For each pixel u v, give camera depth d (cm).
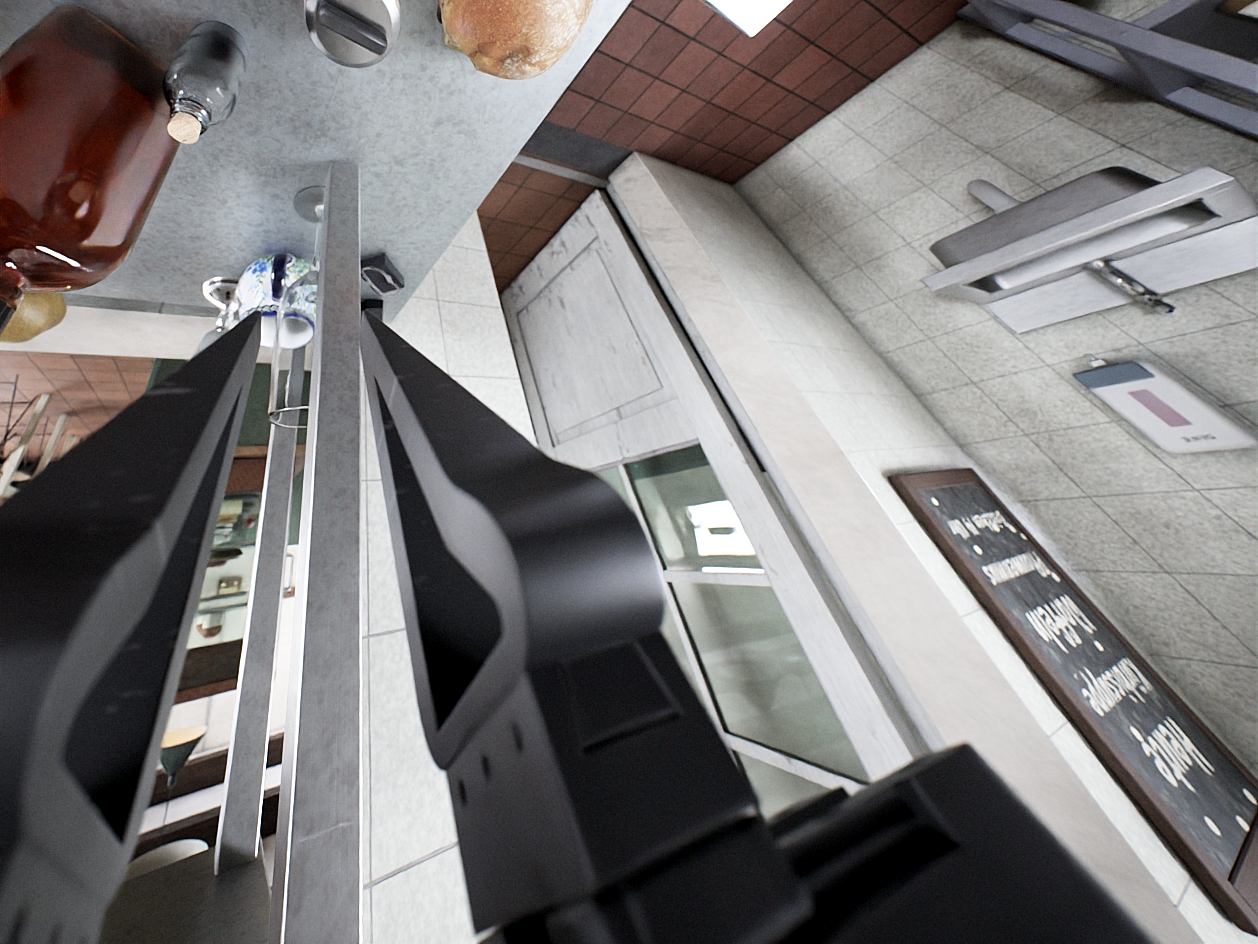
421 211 43.7
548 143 163.1
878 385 127.1
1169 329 99.6
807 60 145.2
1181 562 94.6
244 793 30.2
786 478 107.1
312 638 17.0
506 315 250.5
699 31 131.9
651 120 159.3
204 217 41.0
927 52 144.4
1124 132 109.0
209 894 26.3
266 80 30.1
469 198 42.9
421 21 27.9
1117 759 70.7
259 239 44.6
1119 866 64.7
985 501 105.9
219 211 40.5
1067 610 91.1
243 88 30.4
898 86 149.6
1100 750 71.9
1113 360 104.9
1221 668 90.0
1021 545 99.8
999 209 112.8
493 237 210.7
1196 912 62.0
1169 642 94.5
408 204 42.6
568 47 25.4
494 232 207.3
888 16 135.2
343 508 20.3
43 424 353.3
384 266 48.5
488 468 6.1
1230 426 88.1
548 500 5.0
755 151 179.9
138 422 6.0
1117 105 110.6
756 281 139.2
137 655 5.8
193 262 46.7
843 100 161.9
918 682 83.0
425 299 75.0
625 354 160.7
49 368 280.0
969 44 135.9
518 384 71.5
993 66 130.5
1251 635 88.1
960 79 136.3
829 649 94.4
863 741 88.0
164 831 252.8
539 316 218.8
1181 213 95.4
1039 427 112.4
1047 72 121.3
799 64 146.2
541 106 34.5
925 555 86.6
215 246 44.8
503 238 212.4
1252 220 93.2
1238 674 88.7
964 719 77.8
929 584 83.6
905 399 128.5
